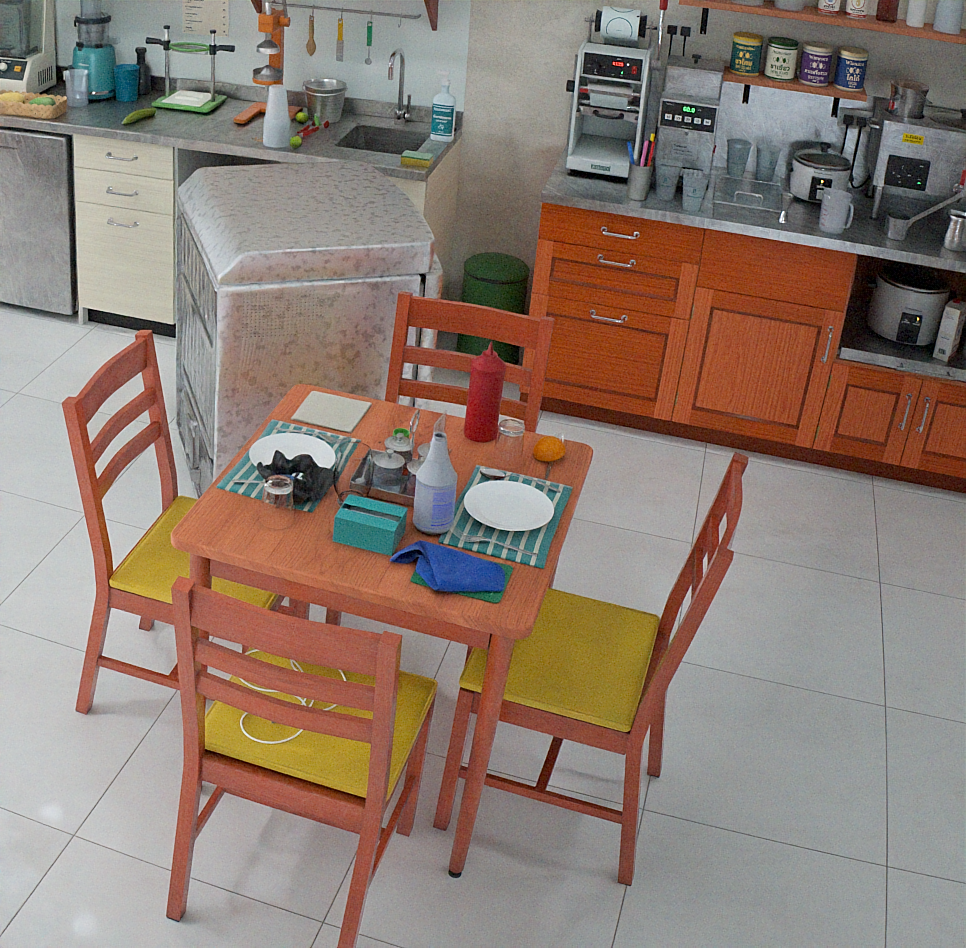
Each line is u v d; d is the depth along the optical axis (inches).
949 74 150.49
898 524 146.03
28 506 161.41
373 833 91.14
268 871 106.49
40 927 101.96
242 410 141.23
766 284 153.09
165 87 202.46
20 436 177.36
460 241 195.32
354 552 100.08
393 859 106.69
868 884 97.01
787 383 156.40
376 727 85.54
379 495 106.55
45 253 206.26
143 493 163.23
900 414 149.64
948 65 150.15
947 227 141.35
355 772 93.42
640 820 107.88
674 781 111.77
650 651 103.55
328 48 193.83
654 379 165.59
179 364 171.43
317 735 97.43
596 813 100.46
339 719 87.16
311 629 83.26
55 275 206.96
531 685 100.86
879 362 149.54
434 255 141.34
